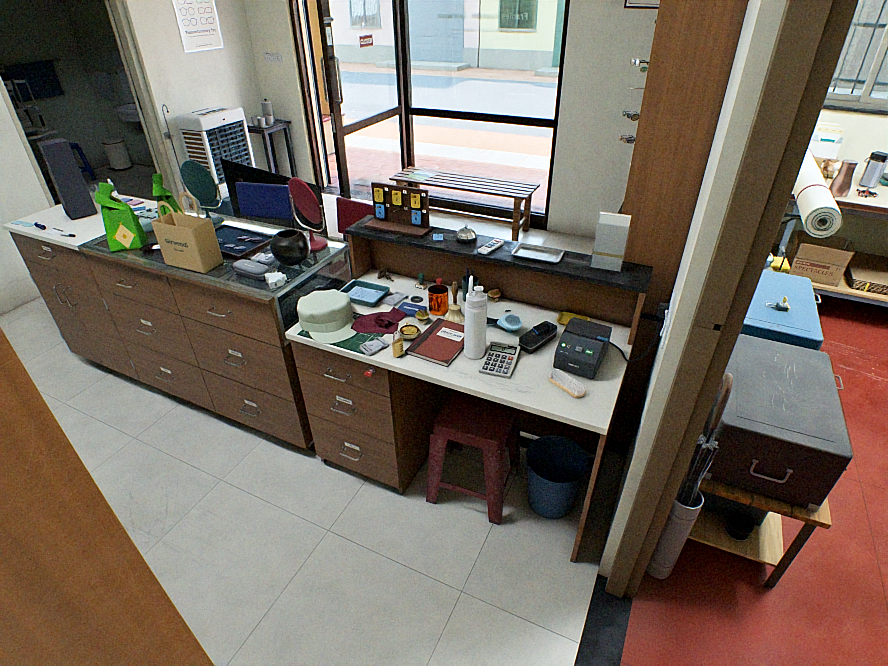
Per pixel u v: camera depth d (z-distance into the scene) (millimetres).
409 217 2063
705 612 1758
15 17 5233
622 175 4012
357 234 2082
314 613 1778
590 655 1652
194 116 4212
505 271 2022
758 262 1038
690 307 1202
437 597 1825
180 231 1928
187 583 1868
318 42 6145
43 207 3552
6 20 5167
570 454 2119
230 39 4620
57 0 5550
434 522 2086
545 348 1801
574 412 1530
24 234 2425
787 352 1855
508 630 1725
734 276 1062
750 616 1741
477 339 1702
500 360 1714
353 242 2141
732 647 1658
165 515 2117
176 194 4565
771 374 1751
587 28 3580
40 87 5559
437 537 2028
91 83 6118
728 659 1627
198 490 2225
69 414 2631
